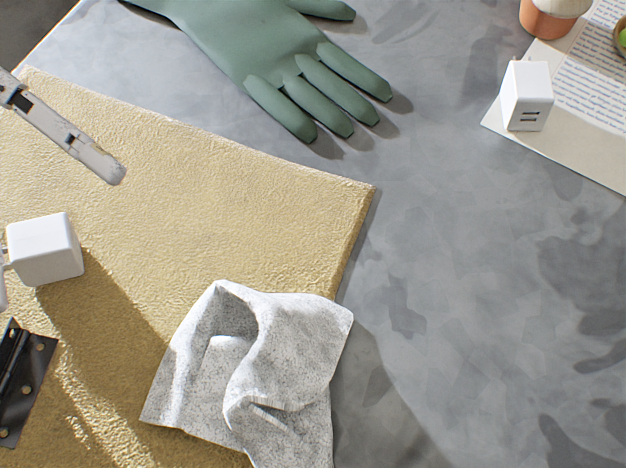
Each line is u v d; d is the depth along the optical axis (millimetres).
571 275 578
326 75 649
